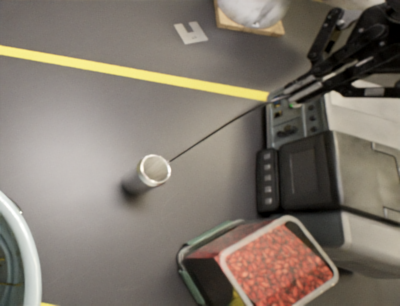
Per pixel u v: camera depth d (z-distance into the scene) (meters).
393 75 0.810
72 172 0.652
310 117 0.601
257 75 0.793
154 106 0.737
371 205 0.477
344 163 0.509
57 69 0.778
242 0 0.817
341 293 0.560
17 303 0.373
